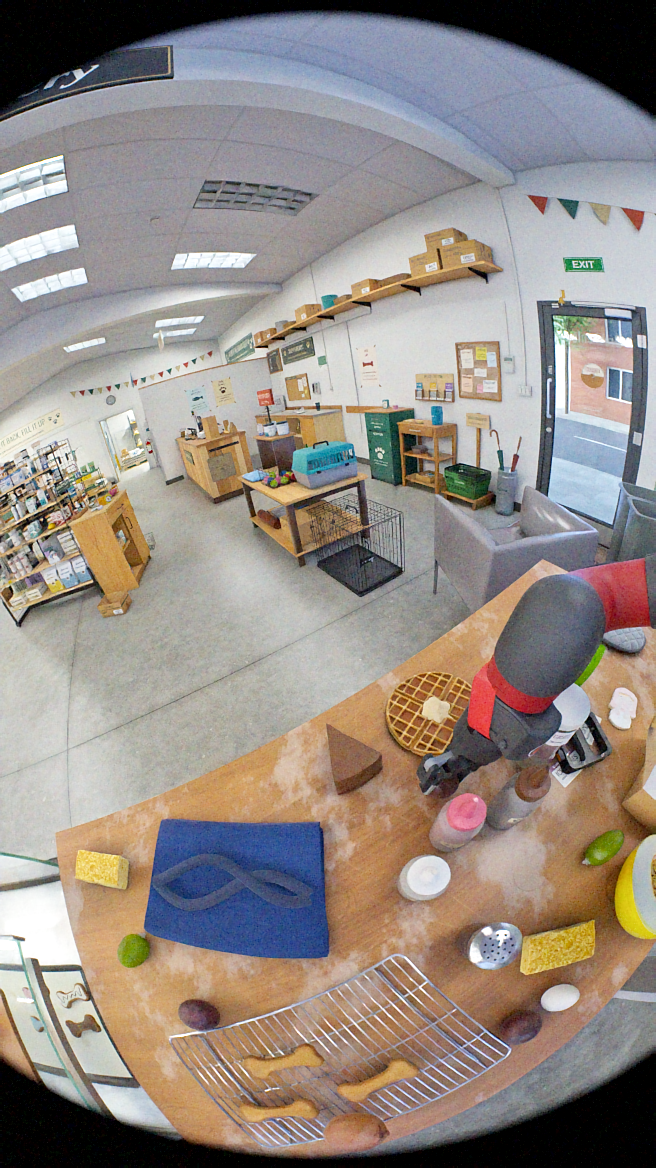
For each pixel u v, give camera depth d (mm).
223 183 1371
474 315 2291
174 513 4663
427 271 2115
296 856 364
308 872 342
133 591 2915
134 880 330
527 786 288
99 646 2282
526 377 2244
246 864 359
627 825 266
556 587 235
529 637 245
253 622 2266
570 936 161
